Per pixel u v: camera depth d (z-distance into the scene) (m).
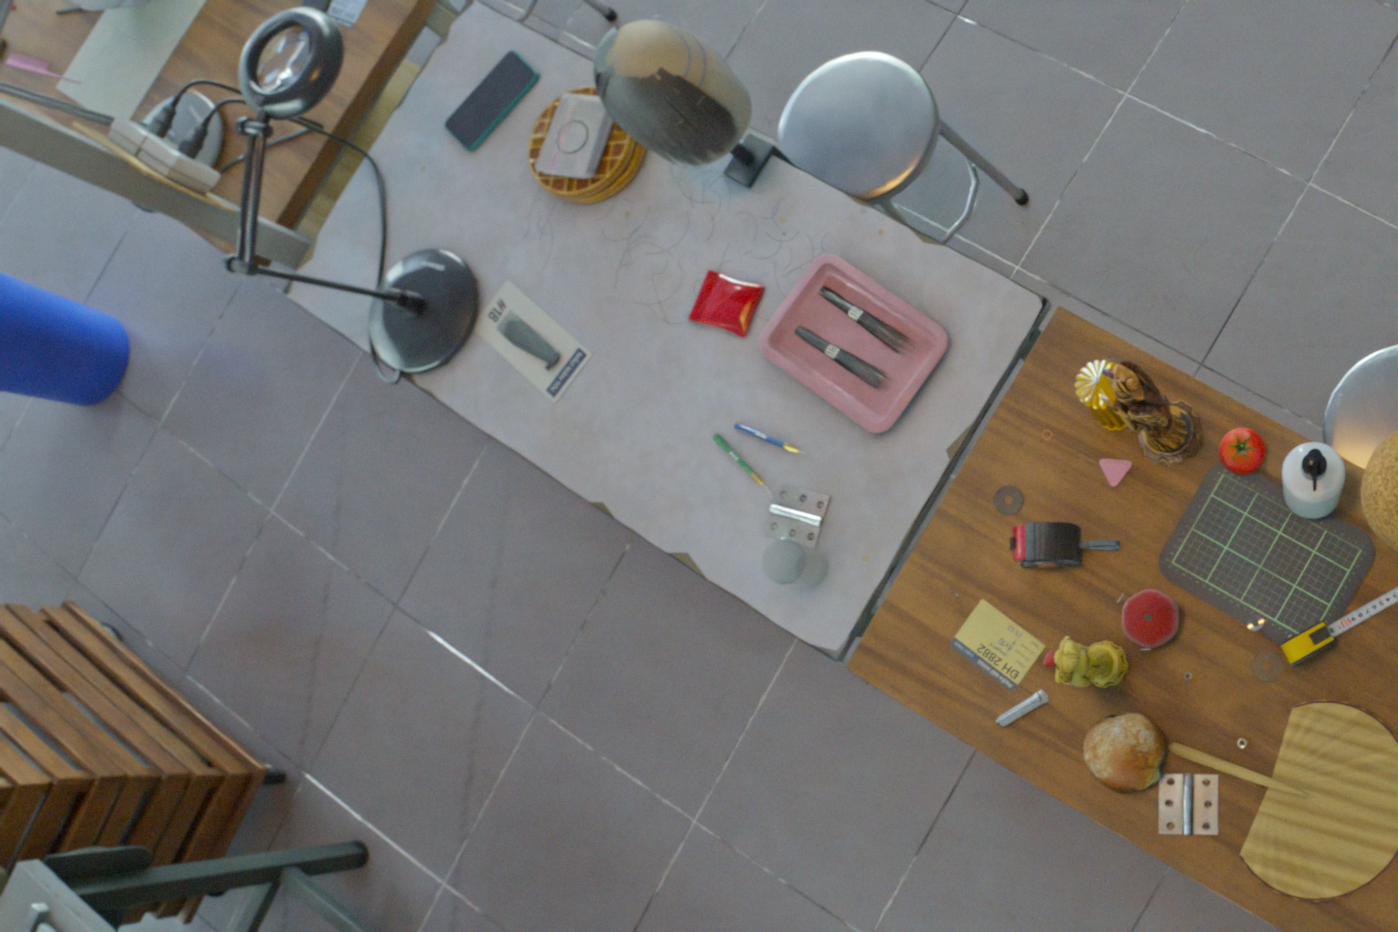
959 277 1.665
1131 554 1.595
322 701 2.423
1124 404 1.423
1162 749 1.528
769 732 2.346
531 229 1.727
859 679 2.348
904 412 1.643
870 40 2.542
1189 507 1.595
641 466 1.660
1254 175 2.436
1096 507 1.606
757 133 2.531
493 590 2.428
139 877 1.840
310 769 2.404
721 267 1.694
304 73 1.347
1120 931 2.247
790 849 2.310
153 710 2.250
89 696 2.127
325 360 2.537
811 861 2.304
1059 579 1.596
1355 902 1.513
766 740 2.344
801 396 1.657
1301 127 2.444
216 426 2.537
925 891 2.282
